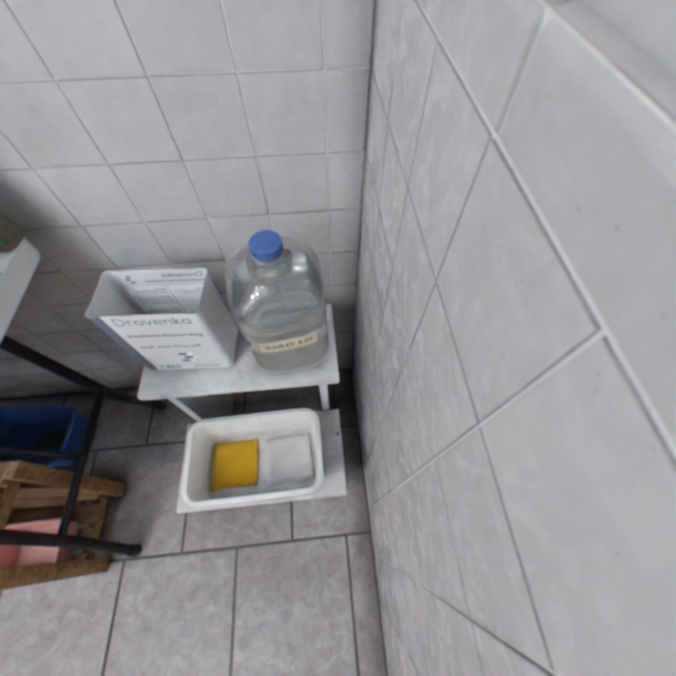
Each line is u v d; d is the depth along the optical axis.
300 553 0.953
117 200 0.561
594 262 0.107
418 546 0.389
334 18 0.388
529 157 0.135
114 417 1.145
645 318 0.092
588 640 0.124
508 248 0.155
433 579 0.333
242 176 0.545
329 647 0.853
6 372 1.019
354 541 0.969
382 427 0.588
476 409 0.203
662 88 0.088
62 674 0.826
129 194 0.554
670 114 0.084
